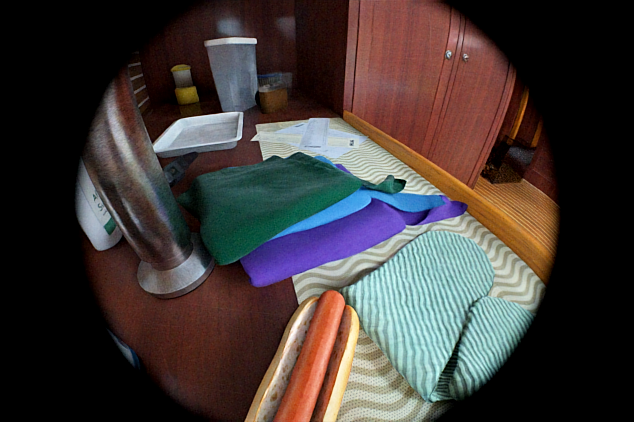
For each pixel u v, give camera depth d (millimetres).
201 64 954
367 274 206
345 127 569
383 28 542
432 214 256
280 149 447
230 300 184
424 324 155
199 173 367
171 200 165
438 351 136
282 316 174
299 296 187
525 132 1858
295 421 94
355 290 173
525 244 207
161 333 156
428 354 132
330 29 614
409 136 795
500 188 1847
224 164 394
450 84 702
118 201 129
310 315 144
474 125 859
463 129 854
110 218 219
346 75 594
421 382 119
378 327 149
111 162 114
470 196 273
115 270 200
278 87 682
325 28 647
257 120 626
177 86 825
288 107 759
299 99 878
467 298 173
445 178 310
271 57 1034
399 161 406
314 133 525
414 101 711
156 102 975
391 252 228
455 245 229
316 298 150
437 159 906
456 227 259
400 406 120
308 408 100
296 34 979
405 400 123
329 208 245
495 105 825
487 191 1799
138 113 125
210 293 188
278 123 595
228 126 574
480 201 260
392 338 142
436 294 178
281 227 207
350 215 258
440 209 267
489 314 157
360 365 143
